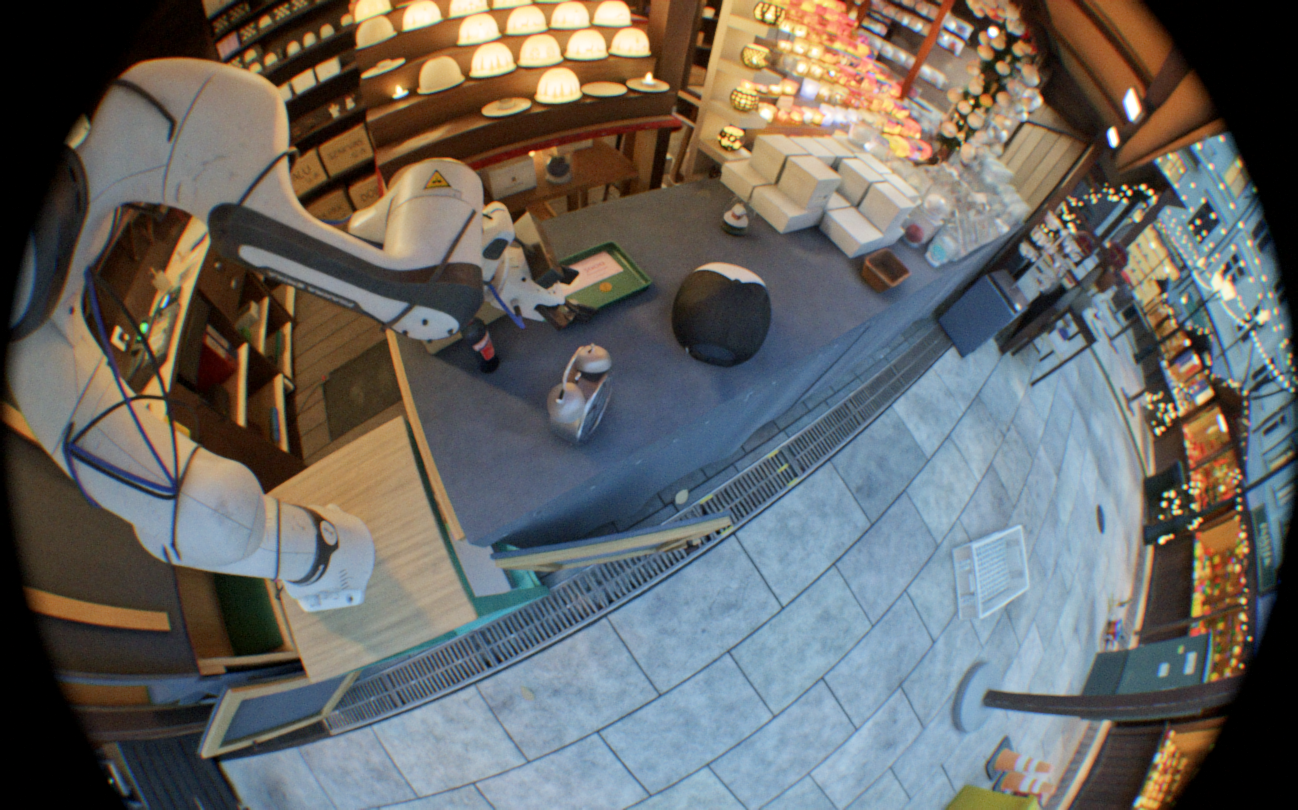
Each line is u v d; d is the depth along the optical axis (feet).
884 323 3.723
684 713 3.770
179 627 0.859
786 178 2.707
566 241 2.503
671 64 2.764
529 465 1.851
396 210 0.810
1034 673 3.989
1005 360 7.279
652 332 2.257
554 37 2.031
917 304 4.257
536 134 2.305
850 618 4.434
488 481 1.790
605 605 4.240
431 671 3.734
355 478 1.767
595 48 2.077
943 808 2.858
